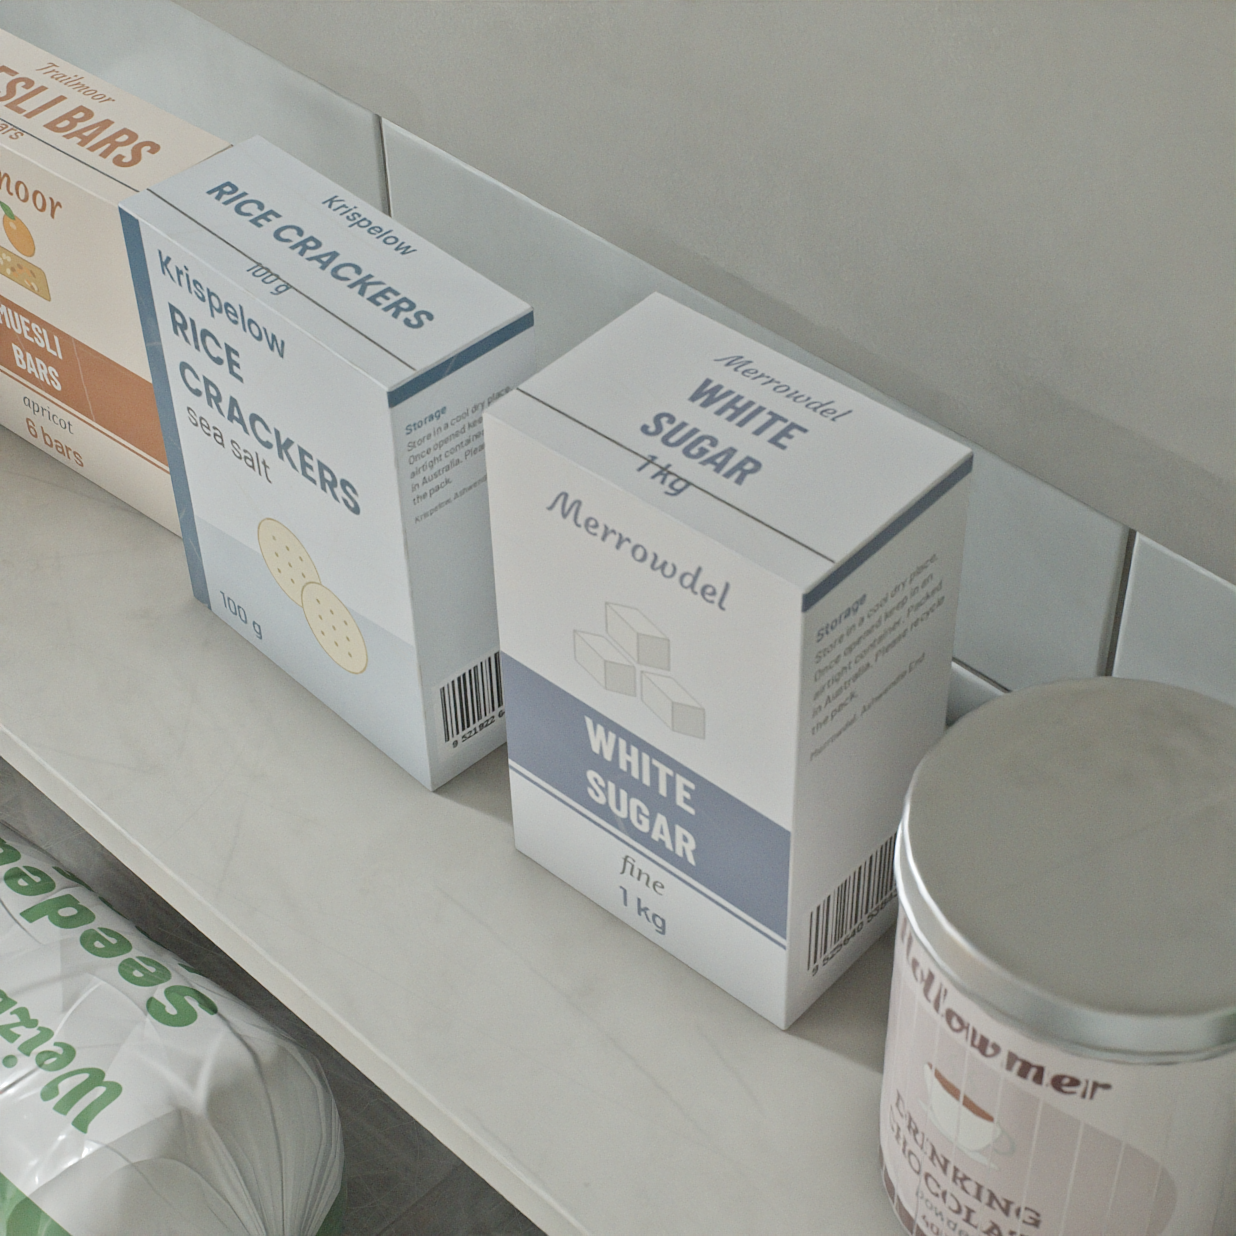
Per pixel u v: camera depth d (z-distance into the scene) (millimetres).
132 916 969
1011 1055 509
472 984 650
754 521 543
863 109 620
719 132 667
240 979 944
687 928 641
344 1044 649
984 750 538
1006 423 642
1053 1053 501
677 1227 593
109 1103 751
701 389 579
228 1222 753
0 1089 762
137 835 693
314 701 731
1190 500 607
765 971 625
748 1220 594
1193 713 545
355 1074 909
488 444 581
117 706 731
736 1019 639
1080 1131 515
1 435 830
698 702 578
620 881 652
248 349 647
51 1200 741
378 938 663
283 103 827
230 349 655
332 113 808
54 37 923
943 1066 532
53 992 786
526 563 598
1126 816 523
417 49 752
